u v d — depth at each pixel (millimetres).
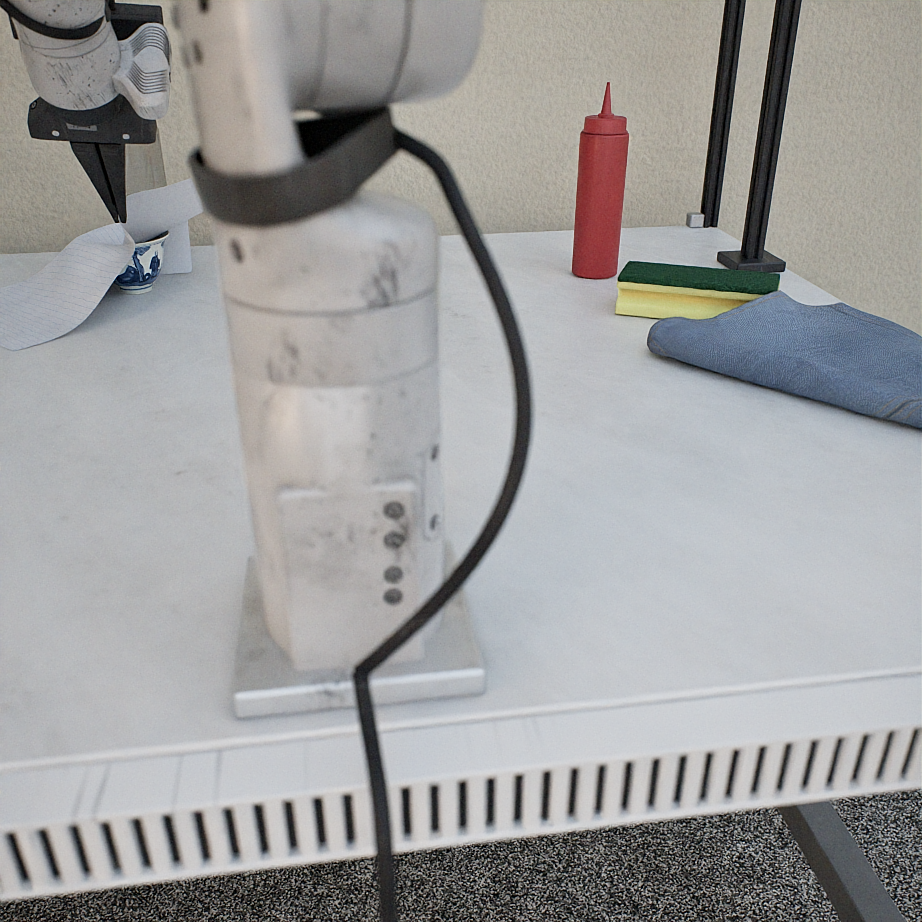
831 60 1277
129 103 787
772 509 572
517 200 1313
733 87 1160
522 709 416
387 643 388
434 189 1291
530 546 536
